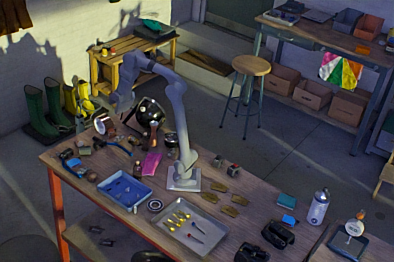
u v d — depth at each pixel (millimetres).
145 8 4122
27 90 3329
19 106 3414
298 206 1959
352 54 3247
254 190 2015
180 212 1842
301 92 3839
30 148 3318
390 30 3429
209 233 1778
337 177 3401
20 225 2720
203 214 1842
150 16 4229
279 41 4176
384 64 3136
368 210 3137
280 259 1711
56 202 2200
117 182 1964
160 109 2255
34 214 2802
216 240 1752
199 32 4545
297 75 3965
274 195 2001
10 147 3305
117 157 2107
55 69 3551
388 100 3374
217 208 1899
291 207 1926
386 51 3315
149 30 4006
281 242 1726
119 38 3961
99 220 2427
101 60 3711
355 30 3475
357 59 3276
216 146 3567
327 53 3319
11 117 3396
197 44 4531
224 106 4070
